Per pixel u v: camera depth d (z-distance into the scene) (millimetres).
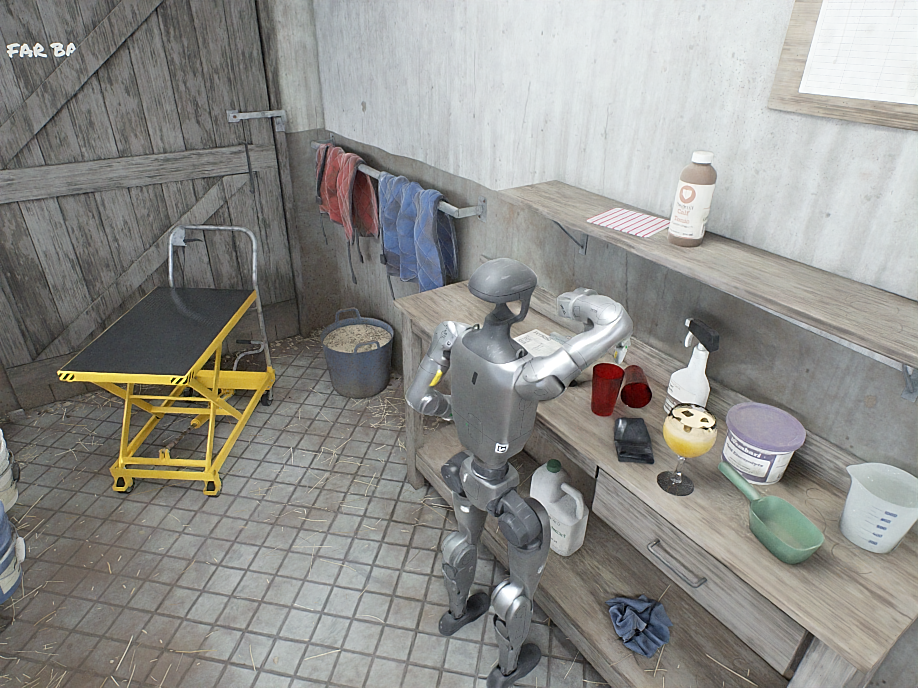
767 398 1409
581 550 1934
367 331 3082
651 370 1662
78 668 1787
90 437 2715
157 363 2103
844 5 1056
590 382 1648
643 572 1864
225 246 3066
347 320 3133
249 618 1941
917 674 1291
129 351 2171
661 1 1358
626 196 1596
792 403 1360
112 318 2901
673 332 1588
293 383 3124
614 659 1615
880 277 1139
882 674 1359
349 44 2662
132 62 2508
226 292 2617
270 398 2928
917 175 1046
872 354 1190
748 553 1143
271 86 2825
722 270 1206
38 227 2568
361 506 2377
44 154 2470
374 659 1828
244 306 2527
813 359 1291
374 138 2710
